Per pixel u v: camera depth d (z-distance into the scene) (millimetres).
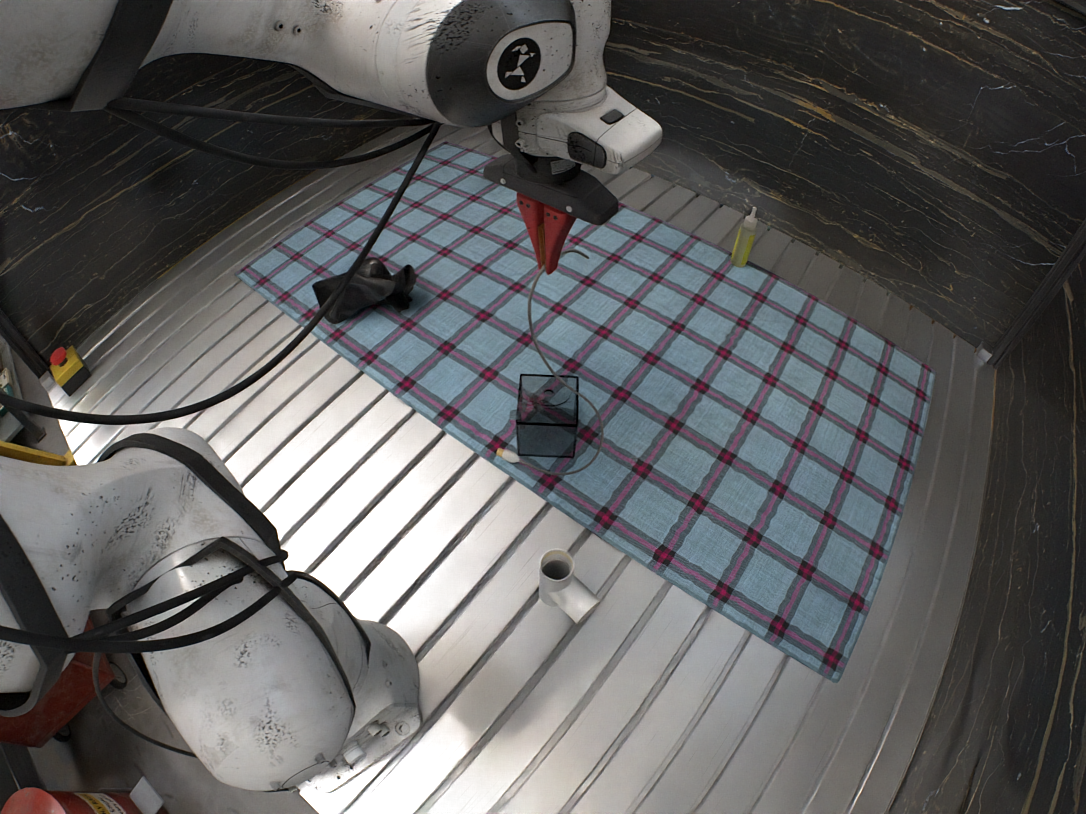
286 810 1063
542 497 686
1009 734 332
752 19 742
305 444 724
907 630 569
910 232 839
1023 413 655
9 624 120
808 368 822
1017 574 481
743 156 978
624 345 837
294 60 259
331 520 659
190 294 922
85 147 654
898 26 584
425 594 609
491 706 536
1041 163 560
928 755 441
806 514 672
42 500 153
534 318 867
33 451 1396
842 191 885
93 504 183
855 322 894
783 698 533
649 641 581
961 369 842
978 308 824
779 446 734
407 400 770
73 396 770
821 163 874
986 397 803
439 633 594
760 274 955
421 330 850
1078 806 200
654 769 493
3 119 484
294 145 1089
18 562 127
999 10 448
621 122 338
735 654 579
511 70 246
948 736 429
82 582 161
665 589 630
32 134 547
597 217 405
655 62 933
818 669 550
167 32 134
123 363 817
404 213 1048
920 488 693
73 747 1034
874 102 714
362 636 430
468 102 251
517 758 502
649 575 628
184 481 260
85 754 1032
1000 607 483
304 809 1072
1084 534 378
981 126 602
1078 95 442
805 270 977
